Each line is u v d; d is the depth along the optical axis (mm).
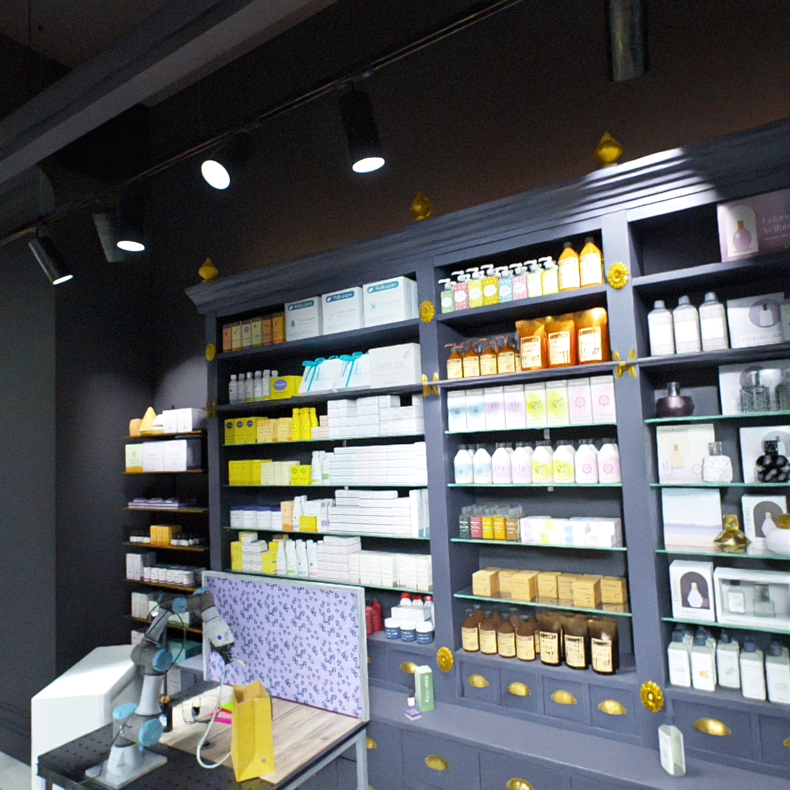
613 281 2317
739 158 2074
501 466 2607
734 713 2059
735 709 2050
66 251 4017
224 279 3433
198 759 2189
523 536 2599
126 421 4281
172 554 4292
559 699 2365
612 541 2362
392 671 2830
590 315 2433
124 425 4265
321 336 3152
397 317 2922
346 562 3040
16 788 3528
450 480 2751
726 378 2256
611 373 2471
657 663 2187
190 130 4385
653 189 2248
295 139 3794
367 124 2262
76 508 3927
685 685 2165
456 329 2937
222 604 3015
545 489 2764
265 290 3366
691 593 2180
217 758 2253
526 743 2275
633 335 2281
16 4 3549
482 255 2656
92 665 3397
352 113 2258
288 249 3787
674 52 2572
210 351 3612
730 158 2086
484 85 3069
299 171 3763
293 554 3262
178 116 4472
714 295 2186
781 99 2347
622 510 2573
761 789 1916
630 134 2658
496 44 3042
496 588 2688
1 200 4289
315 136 3700
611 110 2709
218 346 3617
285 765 2180
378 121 3436
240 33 2450
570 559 2687
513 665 2493
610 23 1819
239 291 3459
